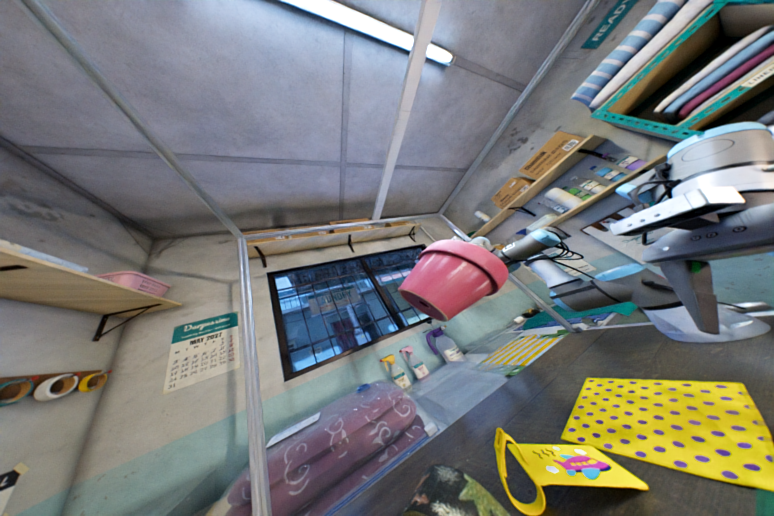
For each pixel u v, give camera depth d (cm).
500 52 111.8
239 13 69.0
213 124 94.0
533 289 182.8
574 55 117.9
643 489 18.7
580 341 55.3
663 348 37.9
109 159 91.7
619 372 36.2
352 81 98.7
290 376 99.9
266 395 91.2
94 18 60.4
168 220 130.8
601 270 136.5
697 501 16.5
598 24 107.1
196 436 77.7
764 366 26.0
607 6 102.9
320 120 109.6
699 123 82.1
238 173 119.5
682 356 33.8
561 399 35.2
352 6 76.6
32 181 81.4
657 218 20.0
